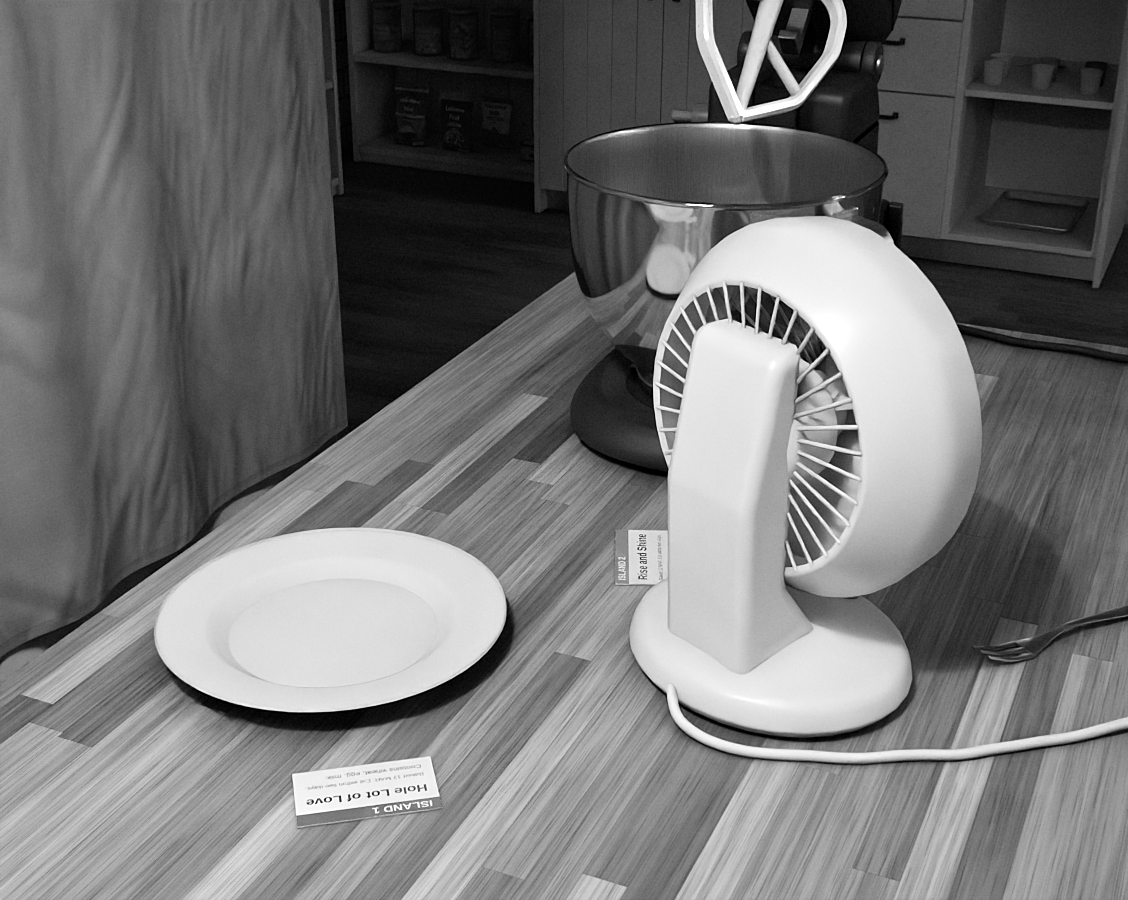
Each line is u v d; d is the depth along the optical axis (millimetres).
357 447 1135
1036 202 4711
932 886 710
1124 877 716
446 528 1022
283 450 1318
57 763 790
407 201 5043
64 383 1047
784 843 736
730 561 794
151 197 1098
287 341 1288
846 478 824
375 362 3777
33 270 1000
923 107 4298
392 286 4285
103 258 1068
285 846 733
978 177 4751
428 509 1046
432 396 1221
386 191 5148
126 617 919
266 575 939
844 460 824
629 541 1004
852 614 868
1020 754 801
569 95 4723
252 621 906
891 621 879
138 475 1143
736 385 772
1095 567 979
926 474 747
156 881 710
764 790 773
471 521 1031
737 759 796
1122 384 1250
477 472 1098
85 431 1081
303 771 785
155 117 1097
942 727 822
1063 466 1112
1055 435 1160
